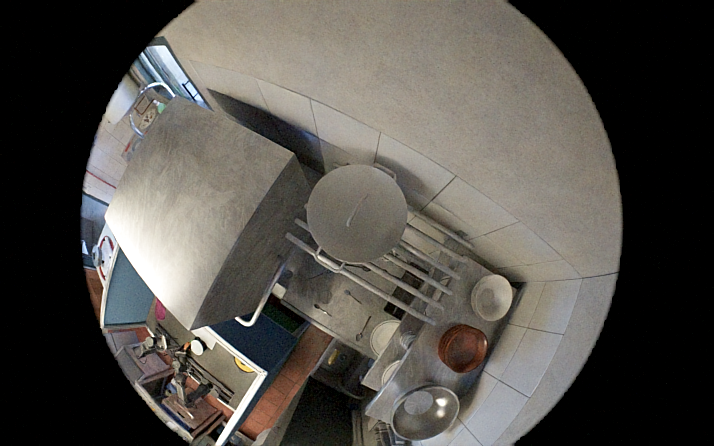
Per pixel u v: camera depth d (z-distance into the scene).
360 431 1.293
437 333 0.814
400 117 0.480
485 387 0.663
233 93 0.780
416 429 0.670
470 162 0.474
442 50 0.276
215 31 0.439
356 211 0.570
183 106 0.725
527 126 0.296
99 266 1.475
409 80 0.371
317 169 1.094
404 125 0.497
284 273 1.802
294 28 0.364
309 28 0.351
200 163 0.673
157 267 0.607
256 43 0.451
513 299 0.827
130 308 1.318
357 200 0.607
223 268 0.627
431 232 0.994
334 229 0.595
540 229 0.494
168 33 0.475
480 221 0.663
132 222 0.635
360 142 0.667
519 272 0.786
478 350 0.718
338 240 0.591
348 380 1.986
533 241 0.556
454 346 0.728
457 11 0.199
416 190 0.739
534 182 0.389
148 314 1.585
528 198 0.440
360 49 0.356
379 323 1.532
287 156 0.674
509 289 0.756
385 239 0.593
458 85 0.320
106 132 1.435
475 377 0.744
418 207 0.847
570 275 0.539
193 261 0.614
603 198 0.259
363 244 0.589
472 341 0.730
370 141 0.633
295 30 0.369
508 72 0.239
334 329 1.559
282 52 0.452
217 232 0.631
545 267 0.619
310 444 1.036
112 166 1.780
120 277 1.142
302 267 1.640
